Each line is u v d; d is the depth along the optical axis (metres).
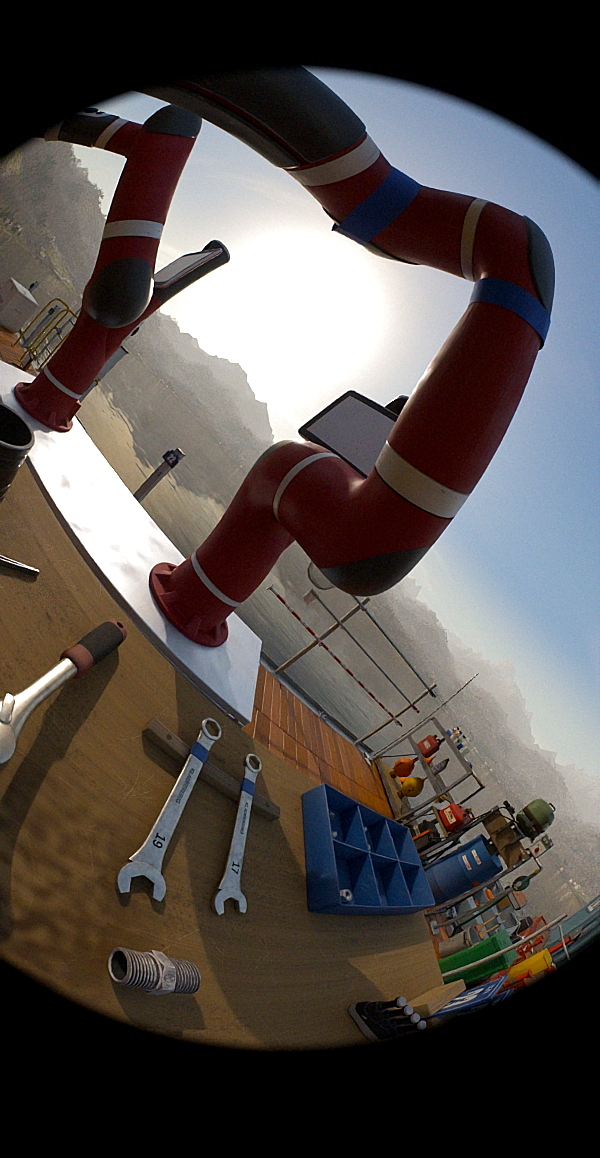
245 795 0.238
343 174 0.069
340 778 1.902
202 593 0.473
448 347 0.168
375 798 1.995
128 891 0.074
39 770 0.109
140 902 0.073
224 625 0.577
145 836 0.133
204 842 0.165
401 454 0.234
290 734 1.932
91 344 0.406
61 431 0.491
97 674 0.232
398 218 0.109
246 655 0.594
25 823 0.067
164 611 0.442
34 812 0.079
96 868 0.078
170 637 0.414
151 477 2.298
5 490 0.212
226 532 0.471
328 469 0.349
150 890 0.087
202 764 0.234
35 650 0.180
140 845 0.119
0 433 0.203
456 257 0.117
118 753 0.184
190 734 0.279
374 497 0.273
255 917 0.108
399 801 2.141
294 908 0.135
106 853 0.095
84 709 0.188
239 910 0.107
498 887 1.571
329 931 0.113
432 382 0.189
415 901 0.191
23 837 0.057
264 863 0.180
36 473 0.340
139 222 0.166
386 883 0.218
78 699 0.190
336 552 0.322
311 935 0.103
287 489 0.365
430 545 0.281
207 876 0.131
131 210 0.140
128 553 0.471
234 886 0.130
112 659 0.265
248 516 0.455
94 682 0.221
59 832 0.082
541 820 0.820
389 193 0.083
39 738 0.129
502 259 0.082
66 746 0.145
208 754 0.274
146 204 0.141
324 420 0.527
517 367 0.136
